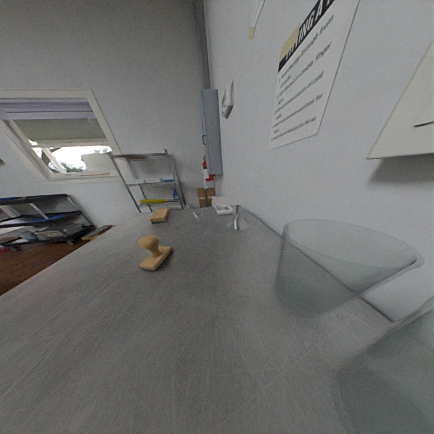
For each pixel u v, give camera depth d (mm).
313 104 182
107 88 1178
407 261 119
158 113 1322
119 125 1337
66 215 1559
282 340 113
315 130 185
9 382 98
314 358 101
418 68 77
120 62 1101
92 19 967
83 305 156
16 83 1095
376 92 120
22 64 1043
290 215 273
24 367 106
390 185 121
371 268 147
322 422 76
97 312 146
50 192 1625
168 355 108
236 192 682
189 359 105
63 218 1521
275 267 198
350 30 131
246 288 165
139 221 445
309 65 178
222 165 953
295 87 207
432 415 76
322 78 164
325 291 155
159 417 80
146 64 1126
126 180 1658
